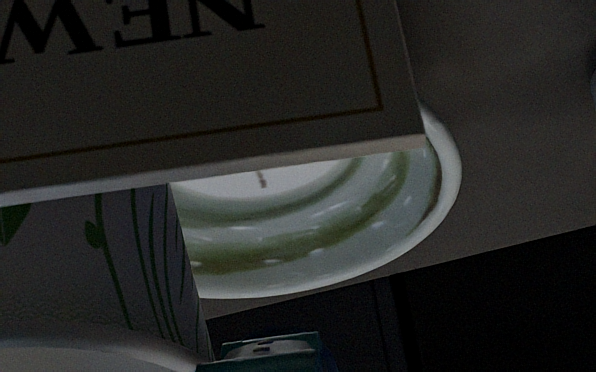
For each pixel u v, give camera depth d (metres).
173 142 0.190
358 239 0.411
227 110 0.192
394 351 1.694
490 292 1.703
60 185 0.187
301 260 0.416
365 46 0.196
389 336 1.703
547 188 0.446
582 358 1.646
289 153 0.189
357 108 0.192
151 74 0.195
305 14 0.198
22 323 0.234
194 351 0.256
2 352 0.311
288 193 0.406
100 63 0.195
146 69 0.195
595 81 0.398
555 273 1.696
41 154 0.189
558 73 0.398
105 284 0.247
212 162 0.188
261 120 0.191
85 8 0.200
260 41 0.197
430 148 0.375
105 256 0.251
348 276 0.414
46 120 0.192
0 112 0.192
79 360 0.308
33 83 0.194
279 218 0.413
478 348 1.676
